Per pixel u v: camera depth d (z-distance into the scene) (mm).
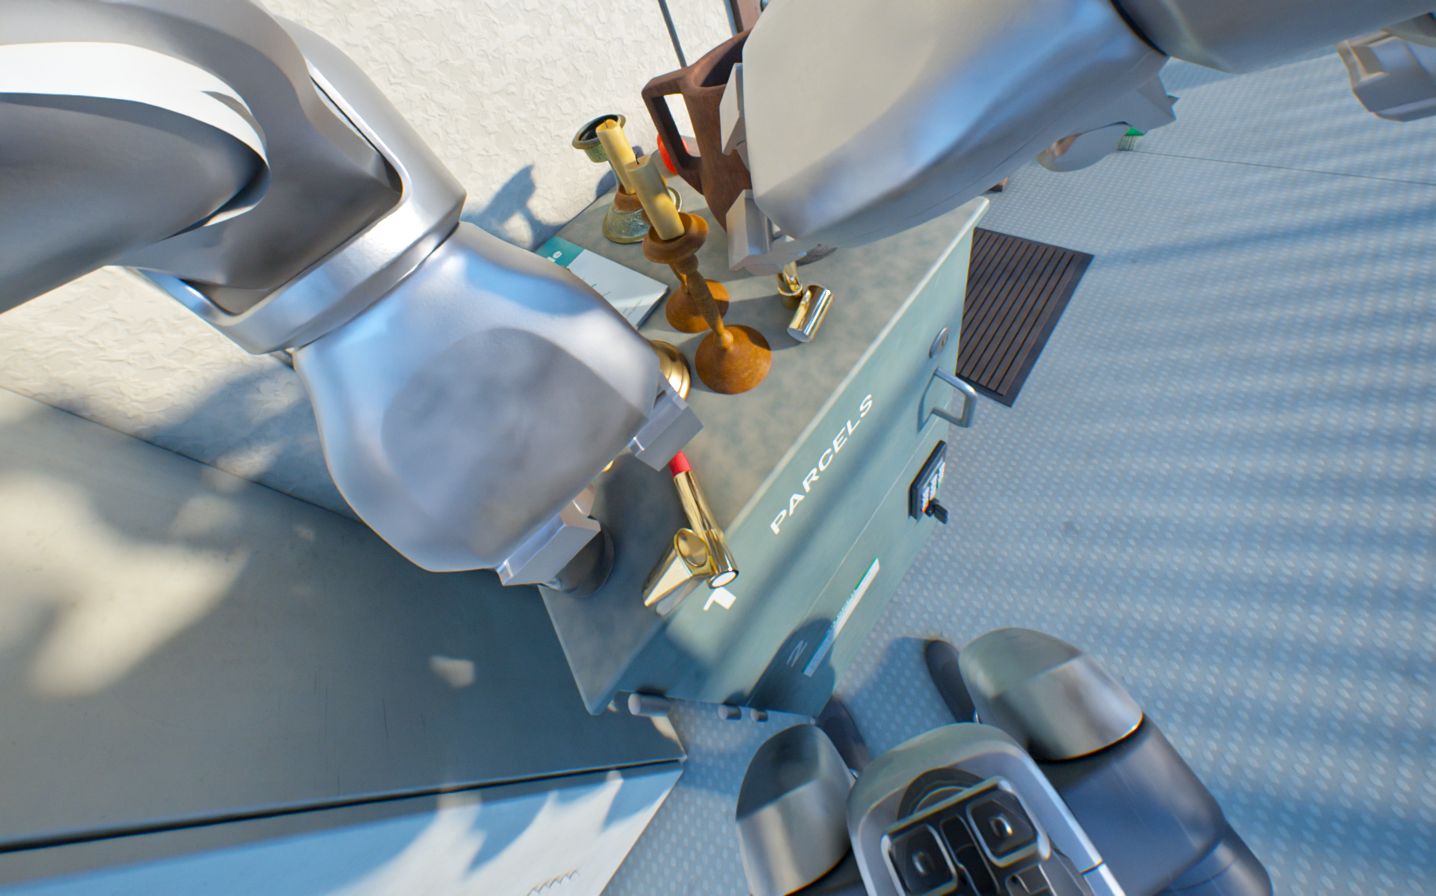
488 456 105
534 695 567
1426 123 1073
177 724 270
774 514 285
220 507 395
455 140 457
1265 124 1236
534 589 772
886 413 370
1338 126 1152
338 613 417
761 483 249
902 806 258
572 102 522
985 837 220
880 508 482
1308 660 627
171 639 297
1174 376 915
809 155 109
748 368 297
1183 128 1331
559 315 108
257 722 304
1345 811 544
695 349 336
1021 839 216
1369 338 840
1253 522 736
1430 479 697
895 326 291
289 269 93
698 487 250
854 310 306
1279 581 684
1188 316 981
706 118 289
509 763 456
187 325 375
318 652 374
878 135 92
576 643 229
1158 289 1043
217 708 291
